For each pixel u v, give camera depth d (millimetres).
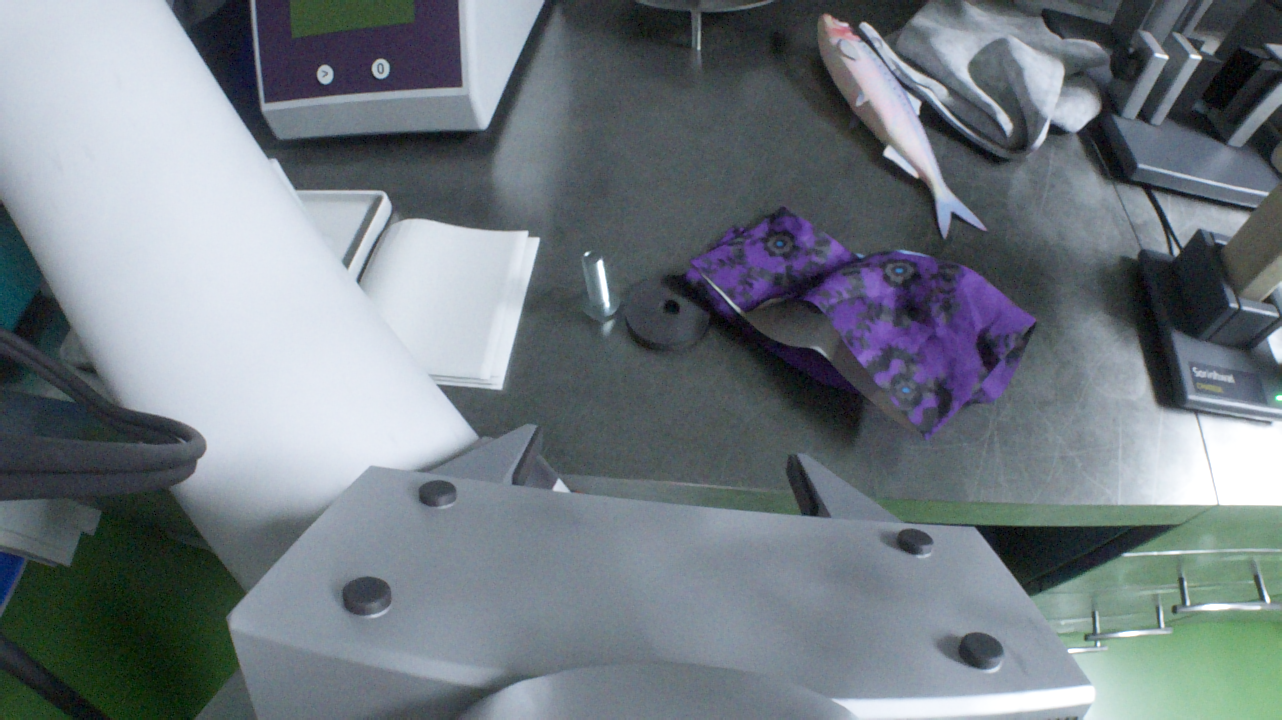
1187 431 317
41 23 140
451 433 182
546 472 191
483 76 433
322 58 420
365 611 68
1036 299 373
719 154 450
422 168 461
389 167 465
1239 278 302
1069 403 334
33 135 137
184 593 1145
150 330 142
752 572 86
